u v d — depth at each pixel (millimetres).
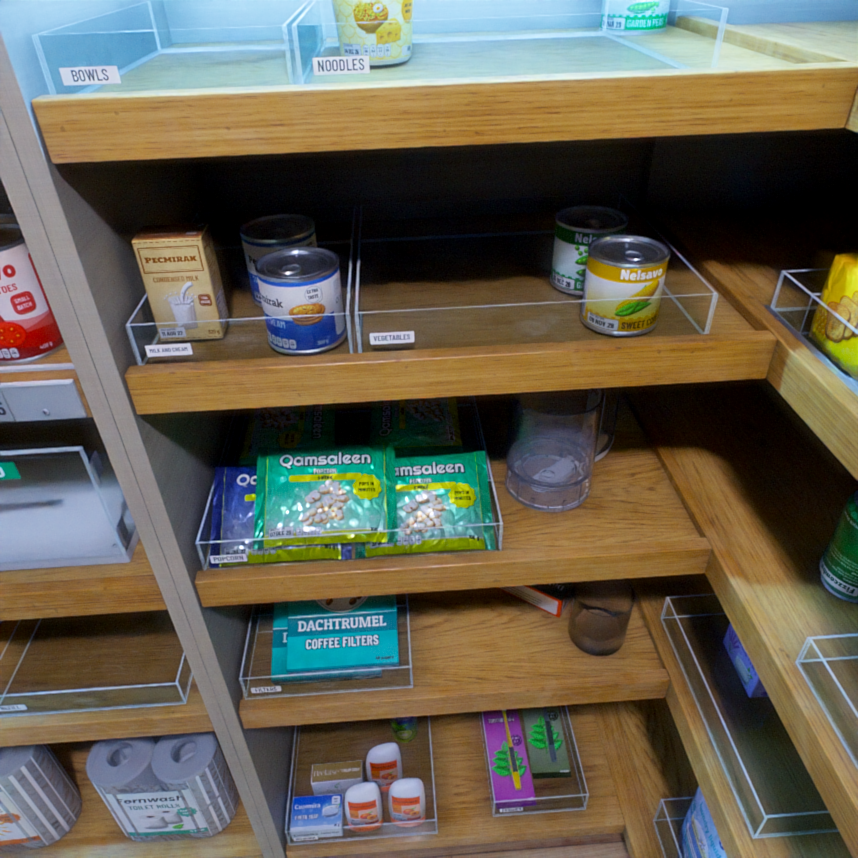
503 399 1059
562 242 705
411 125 492
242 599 780
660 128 504
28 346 639
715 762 838
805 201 934
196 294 636
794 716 629
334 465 803
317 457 807
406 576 774
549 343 624
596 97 489
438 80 484
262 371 605
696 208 930
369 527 775
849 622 706
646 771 1257
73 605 768
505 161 906
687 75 484
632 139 899
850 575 704
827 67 487
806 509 843
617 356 619
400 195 923
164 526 701
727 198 925
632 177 929
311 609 941
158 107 475
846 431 532
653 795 1222
